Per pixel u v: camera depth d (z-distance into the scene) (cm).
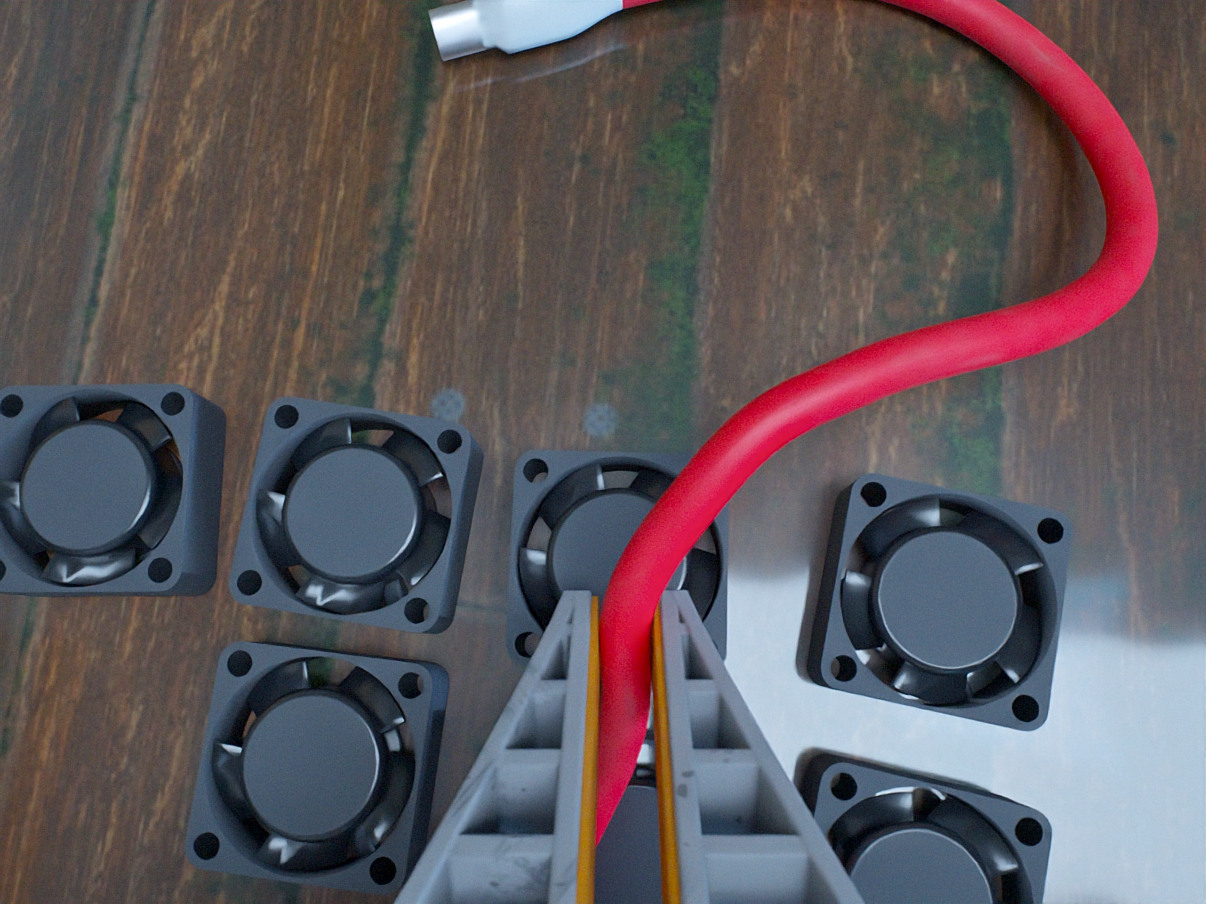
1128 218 15.5
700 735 12.3
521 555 15.9
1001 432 17.2
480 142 18.6
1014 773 16.2
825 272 17.9
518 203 18.4
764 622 16.8
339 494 16.1
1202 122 18.1
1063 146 18.1
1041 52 17.5
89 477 16.4
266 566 16.2
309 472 16.2
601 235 18.2
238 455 17.8
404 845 15.1
